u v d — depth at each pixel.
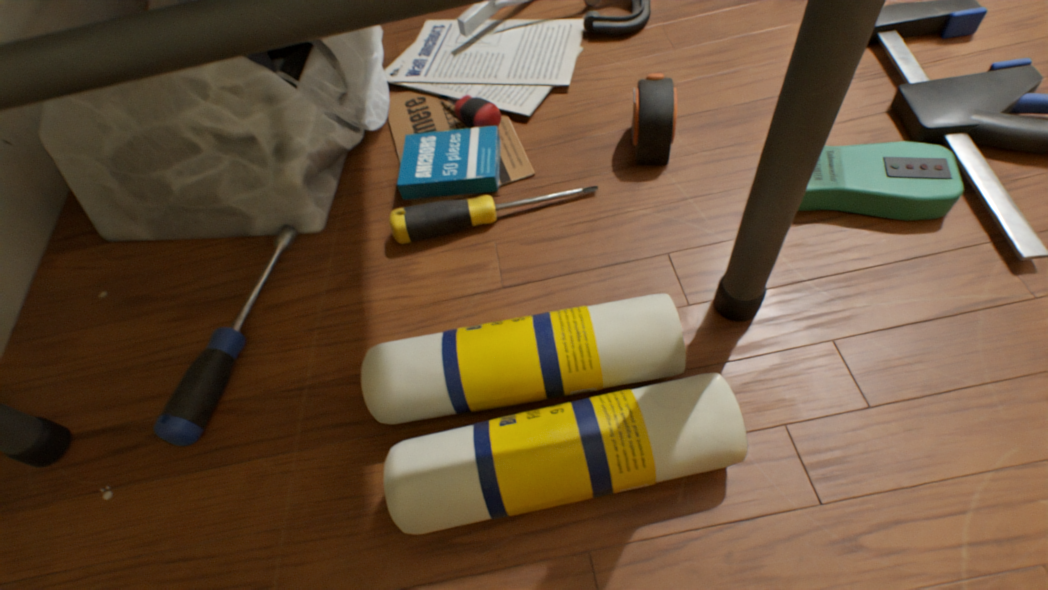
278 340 0.503
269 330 0.510
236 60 0.494
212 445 0.455
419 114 0.644
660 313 0.392
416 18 0.766
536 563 0.374
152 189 0.586
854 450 0.385
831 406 0.403
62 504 0.445
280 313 0.519
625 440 0.348
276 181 0.526
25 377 0.519
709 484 0.386
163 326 0.530
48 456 0.455
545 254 0.514
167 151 0.514
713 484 0.386
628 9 0.708
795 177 0.317
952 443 0.379
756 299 0.425
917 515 0.359
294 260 0.553
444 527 0.364
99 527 0.430
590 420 0.357
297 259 0.553
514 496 0.351
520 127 0.614
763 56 0.623
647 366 0.393
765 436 0.398
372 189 0.593
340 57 0.664
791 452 0.390
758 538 0.364
